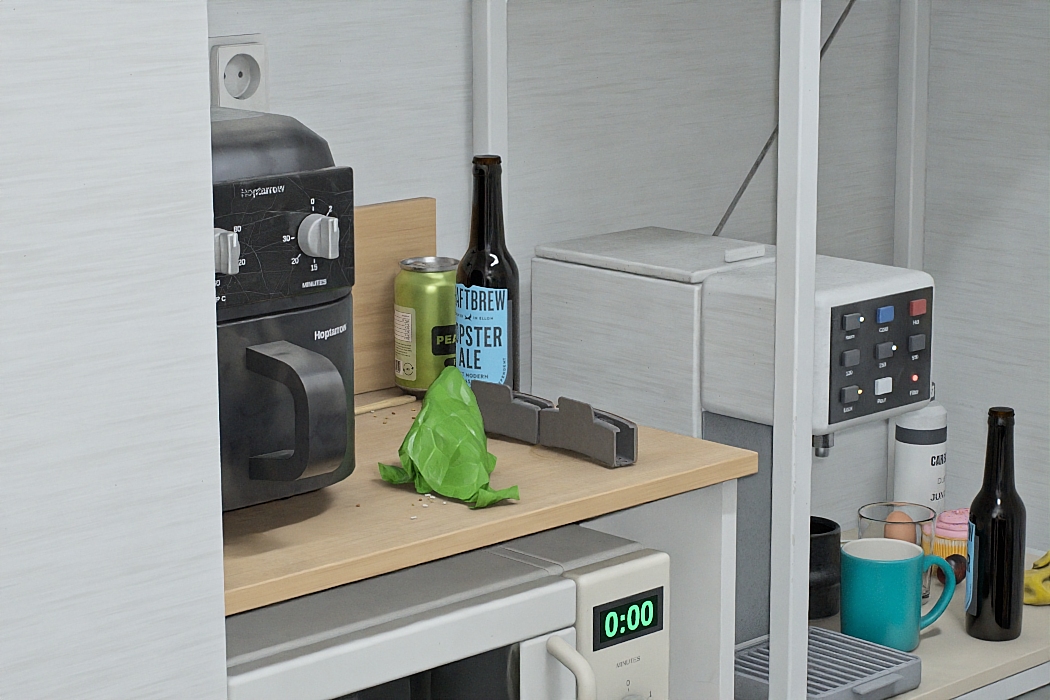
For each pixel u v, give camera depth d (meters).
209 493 1.510
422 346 2.300
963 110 2.873
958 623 2.566
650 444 2.157
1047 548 2.879
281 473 1.834
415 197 2.392
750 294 2.253
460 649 1.959
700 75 2.636
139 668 1.494
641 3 2.561
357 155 2.335
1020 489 2.894
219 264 1.796
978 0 2.836
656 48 2.585
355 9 2.308
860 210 2.850
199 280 1.482
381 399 2.322
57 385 1.425
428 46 2.375
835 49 2.778
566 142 2.517
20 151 1.385
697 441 2.167
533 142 2.486
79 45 1.401
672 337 2.328
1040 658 2.490
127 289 1.448
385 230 2.332
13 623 1.428
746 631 2.416
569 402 2.103
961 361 2.927
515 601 1.993
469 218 2.443
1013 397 2.882
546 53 2.480
